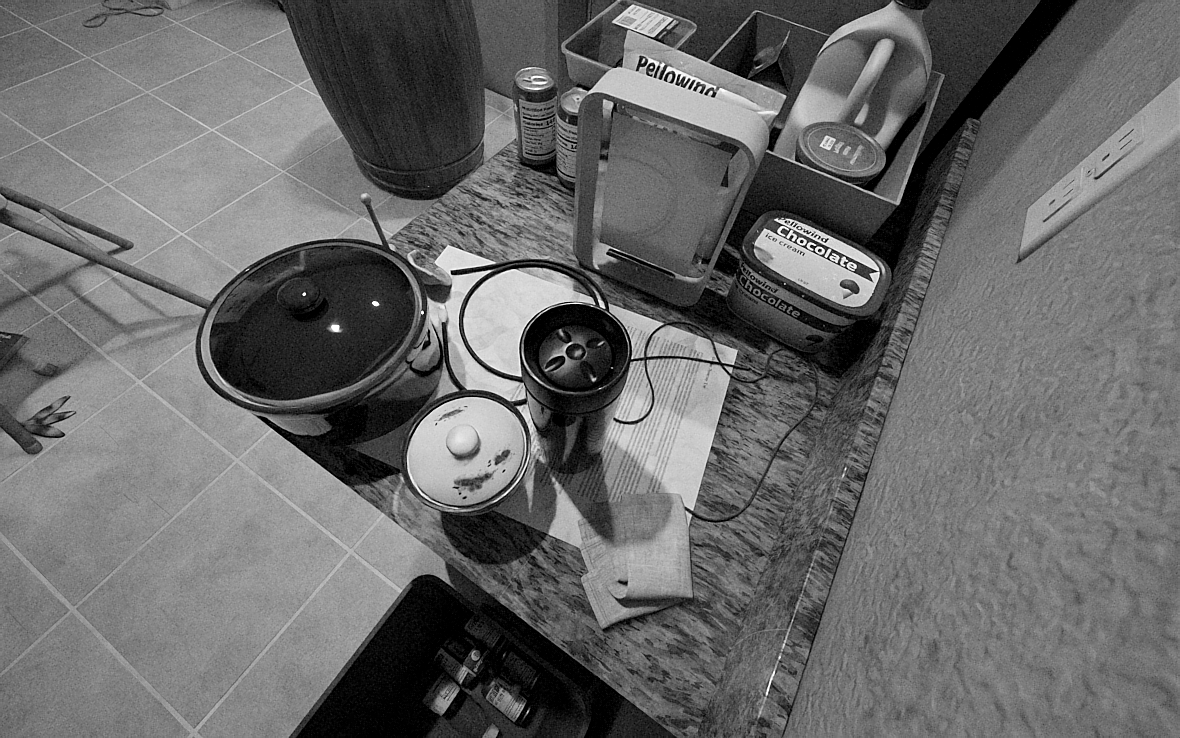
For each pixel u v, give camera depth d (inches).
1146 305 8.78
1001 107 25.22
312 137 82.19
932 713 8.20
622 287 23.94
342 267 17.54
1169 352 7.79
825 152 22.07
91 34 92.77
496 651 43.69
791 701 12.16
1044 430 9.43
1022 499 8.97
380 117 61.33
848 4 27.43
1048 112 18.60
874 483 14.93
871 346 20.21
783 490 19.16
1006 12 24.22
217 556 48.13
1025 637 7.38
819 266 20.38
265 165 77.74
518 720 41.34
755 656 13.95
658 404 20.68
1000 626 7.90
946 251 20.70
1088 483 7.85
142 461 52.32
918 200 27.36
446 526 17.47
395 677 38.57
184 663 43.47
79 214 69.48
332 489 52.35
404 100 59.91
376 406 17.15
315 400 15.47
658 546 16.87
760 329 23.09
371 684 34.45
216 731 41.22
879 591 11.56
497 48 85.06
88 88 84.31
